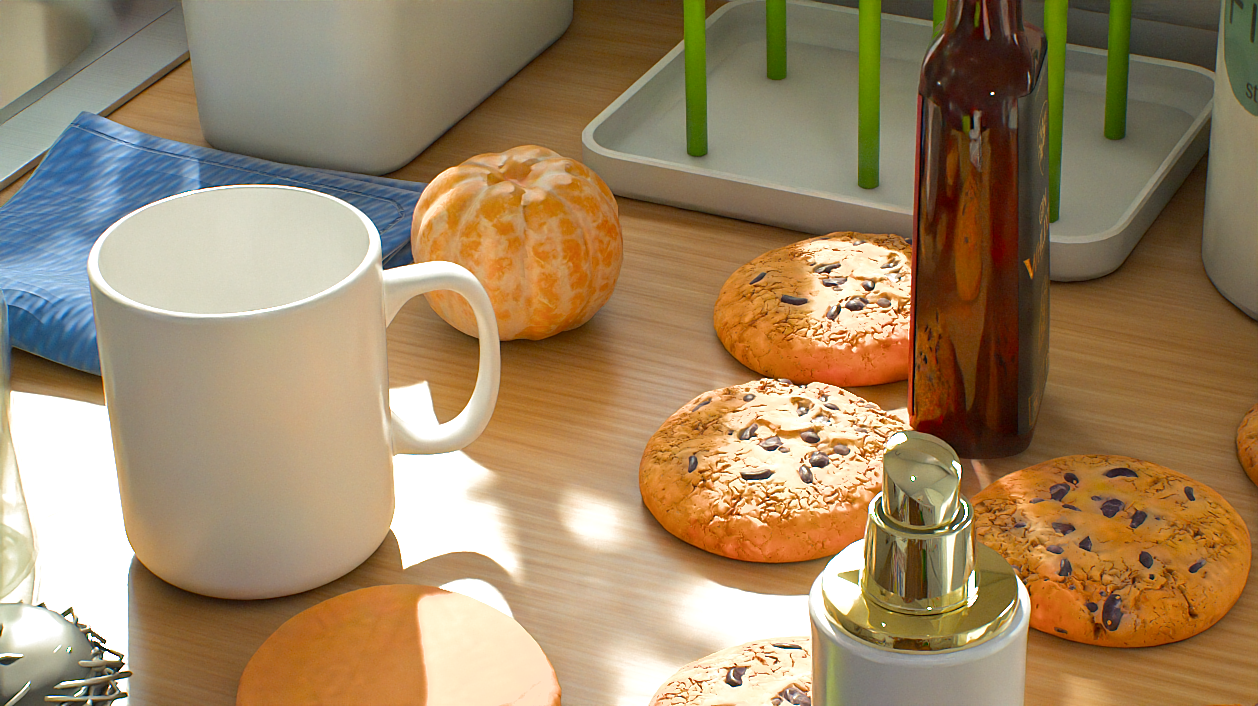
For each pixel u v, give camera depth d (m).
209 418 0.888
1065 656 0.891
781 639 0.877
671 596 0.922
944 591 0.663
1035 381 0.971
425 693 0.850
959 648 0.660
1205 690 0.875
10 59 1.330
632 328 1.059
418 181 1.157
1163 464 0.976
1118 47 1.142
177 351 0.879
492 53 1.203
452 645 0.865
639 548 0.944
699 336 1.053
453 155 1.174
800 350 1.019
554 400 1.020
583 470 0.983
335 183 1.132
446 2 1.160
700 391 1.022
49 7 1.308
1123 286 1.074
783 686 0.853
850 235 1.077
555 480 0.978
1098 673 0.884
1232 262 1.050
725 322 1.040
